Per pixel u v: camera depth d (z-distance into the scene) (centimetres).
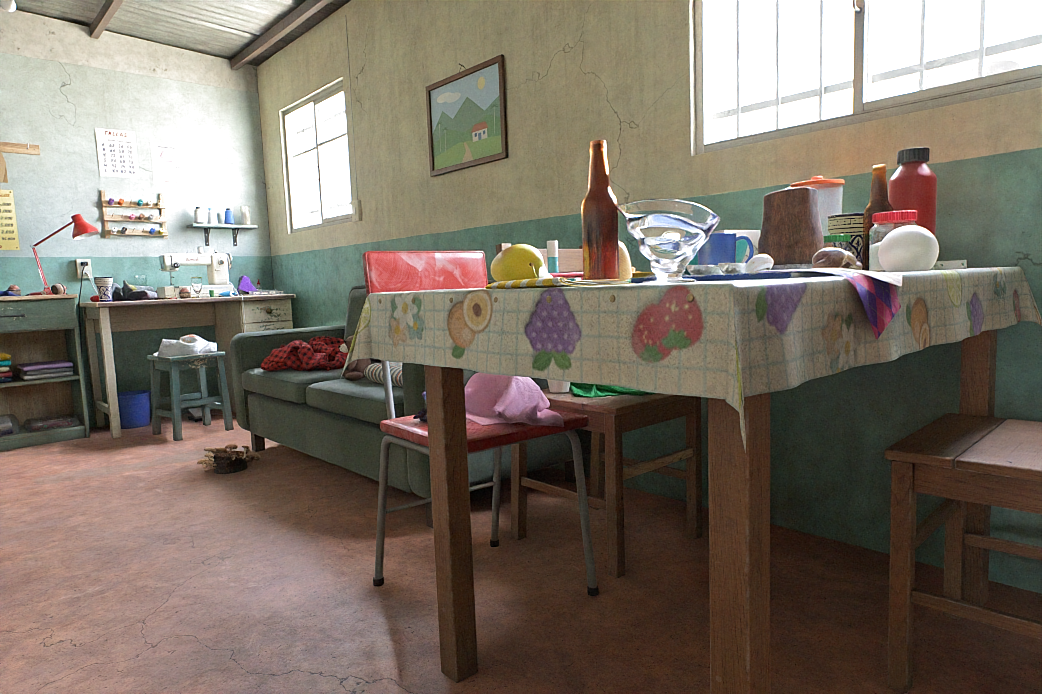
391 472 221.9
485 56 282.6
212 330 448.4
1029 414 154.7
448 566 127.8
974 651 134.3
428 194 323.2
